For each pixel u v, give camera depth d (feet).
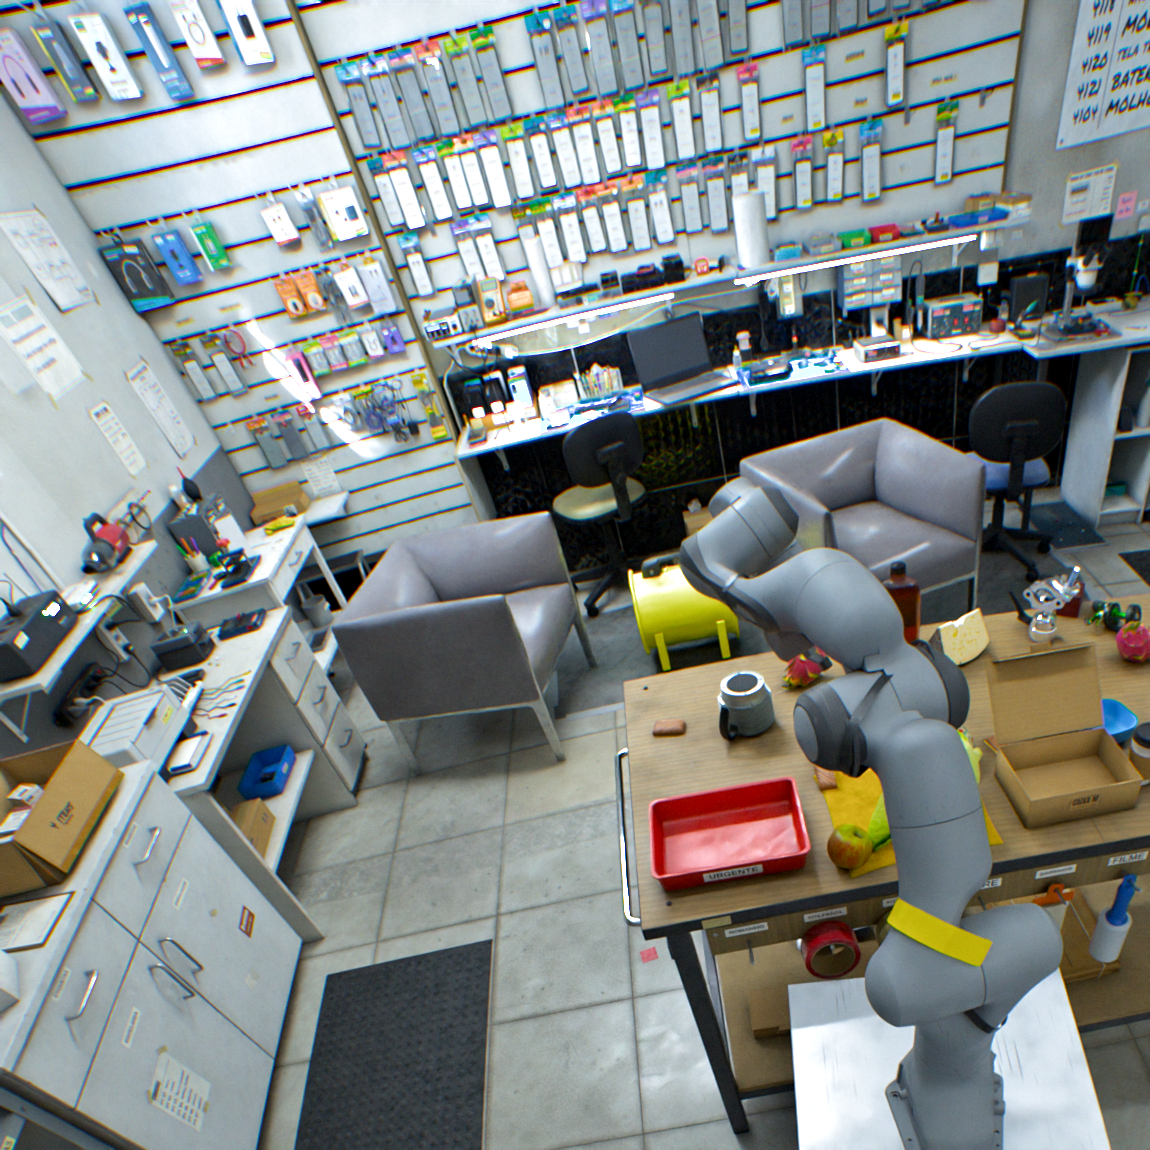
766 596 3.144
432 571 9.668
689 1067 7.251
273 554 9.225
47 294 7.746
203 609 8.998
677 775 5.054
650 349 10.088
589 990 7.918
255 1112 7.190
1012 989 3.104
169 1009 6.262
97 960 5.547
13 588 6.718
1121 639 4.937
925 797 2.777
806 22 8.133
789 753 5.020
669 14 7.970
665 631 10.329
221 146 8.194
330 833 10.069
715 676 5.638
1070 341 9.617
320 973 8.635
